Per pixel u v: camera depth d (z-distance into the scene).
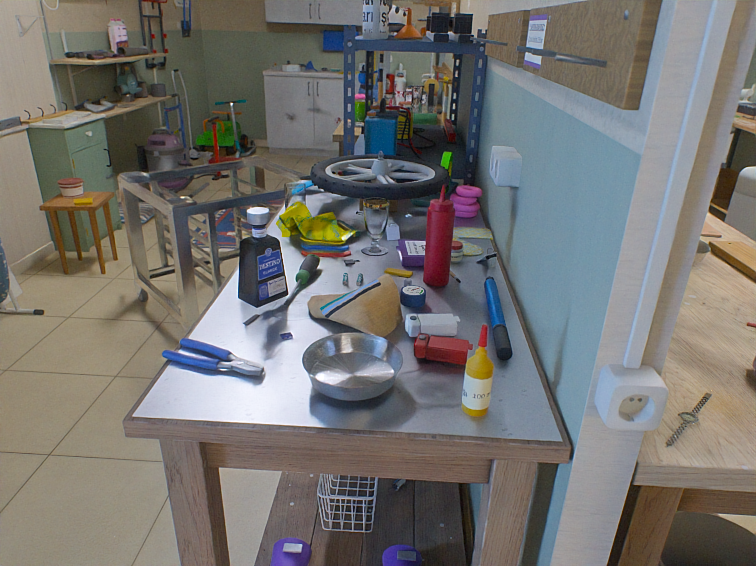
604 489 0.755
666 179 0.578
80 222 3.533
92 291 3.106
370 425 0.758
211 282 2.638
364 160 1.755
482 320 1.040
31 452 1.954
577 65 0.747
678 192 0.574
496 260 1.311
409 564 1.335
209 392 0.814
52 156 3.364
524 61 1.099
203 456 0.819
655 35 0.553
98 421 2.114
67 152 3.349
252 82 6.544
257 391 0.819
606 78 0.634
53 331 2.702
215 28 6.322
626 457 0.730
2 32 3.174
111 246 3.465
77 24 3.987
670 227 0.590
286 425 0.754
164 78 5.437
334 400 0.805
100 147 3.693
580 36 0.740
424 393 0.827
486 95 1.754
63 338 2.647
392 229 1.424
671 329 0.650
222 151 6.215
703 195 0.583
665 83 0.540
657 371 0.674
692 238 0.603
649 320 0.636
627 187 0.604
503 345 0.910
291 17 5.974
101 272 3.312
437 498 1.624
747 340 1.042
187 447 0.805
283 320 1.016
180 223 2.303
